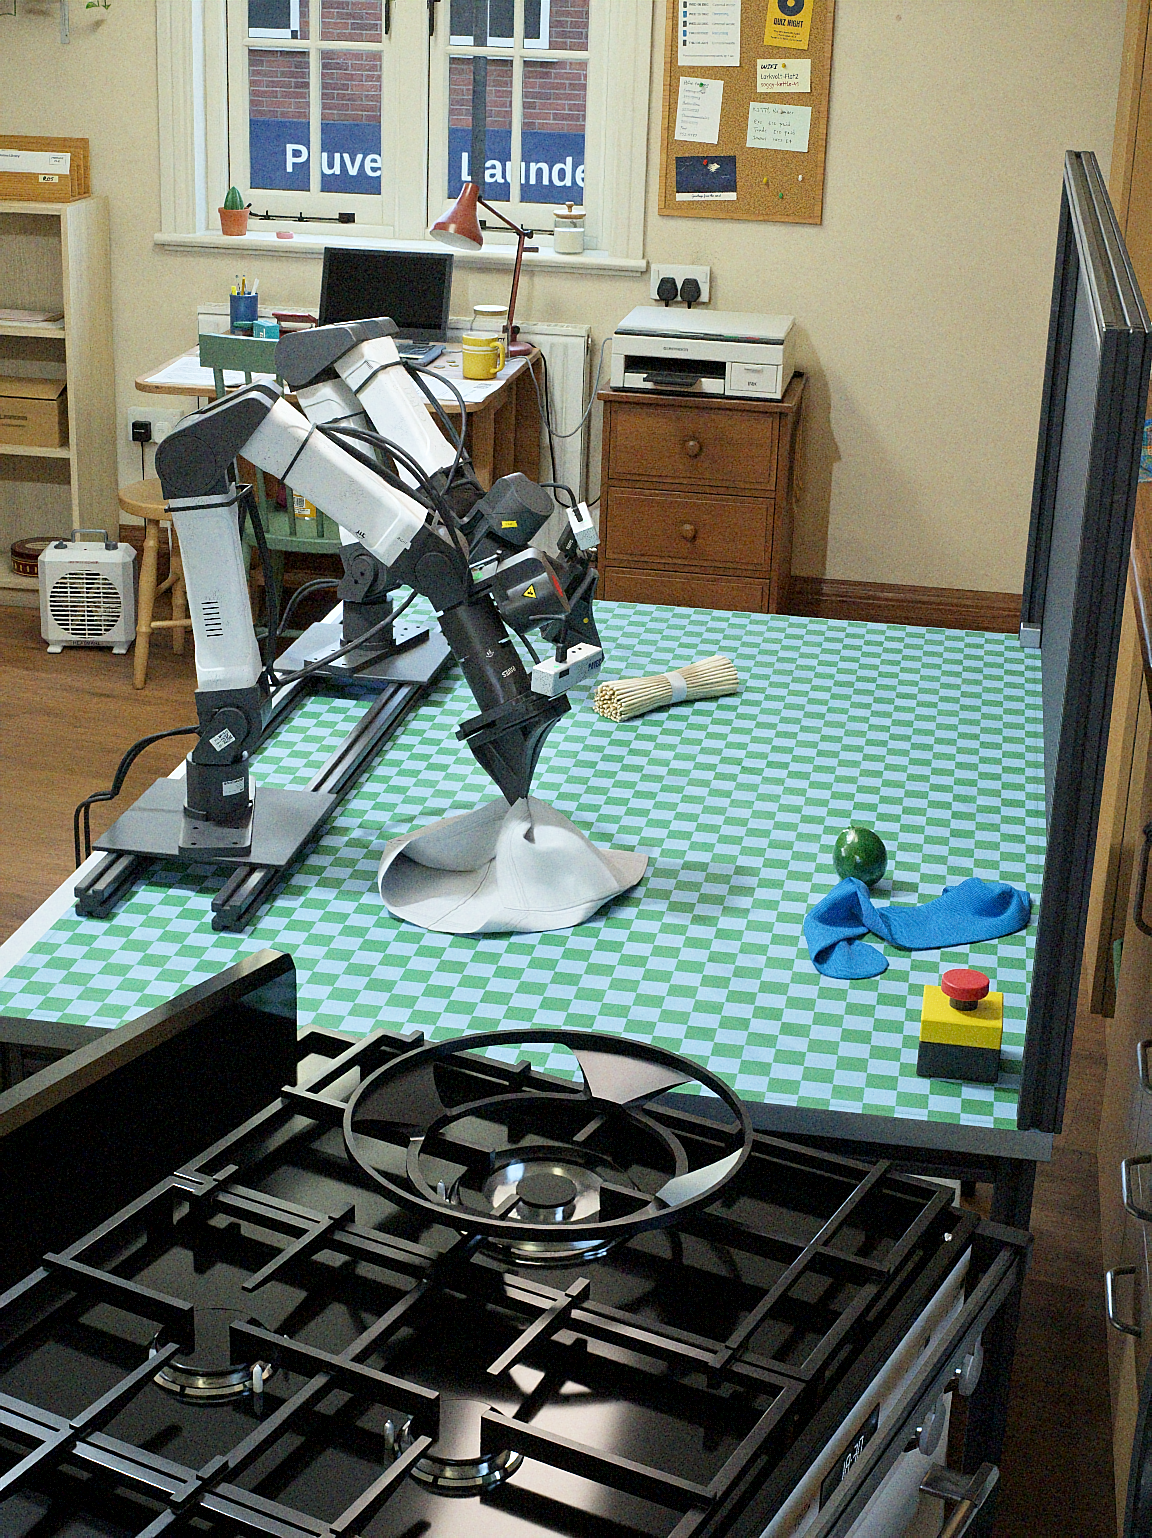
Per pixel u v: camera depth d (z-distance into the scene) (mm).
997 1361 1979
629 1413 1442
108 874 2236
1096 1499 2785
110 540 6188
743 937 2220
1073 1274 3252
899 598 5936
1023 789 2620
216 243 5915
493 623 2265
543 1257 1602
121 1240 1608
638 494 5552
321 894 2284
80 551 5679
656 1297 1564
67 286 5749
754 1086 1940
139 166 5923
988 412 5755
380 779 2585
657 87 5630
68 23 5825
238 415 2173
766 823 2498
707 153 5652
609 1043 1772
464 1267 1546
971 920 2265
